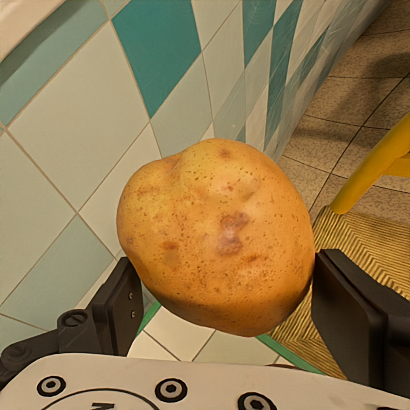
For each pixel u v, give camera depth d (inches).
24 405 2.33
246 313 3.41
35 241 13.64
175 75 14.67
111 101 12.65
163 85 14.39
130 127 14.19
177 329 15.30
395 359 2.38
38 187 12.31
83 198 14.35
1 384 3.60
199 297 3.63
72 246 15.52
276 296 3.27
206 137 20.04
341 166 37.07
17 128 10.48
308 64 32.46
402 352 2.34
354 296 2.67
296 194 3.45
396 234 19.45
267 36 20.51
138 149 15.37
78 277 17.25
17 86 9.74
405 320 2.32
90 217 15.35
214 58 16.50
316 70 36.79
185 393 1.97
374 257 19.47
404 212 31.79
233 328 3.64
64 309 17.98
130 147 14.87
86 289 18.48
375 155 17.03
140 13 11.36
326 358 18.22
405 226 19.42
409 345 2.37
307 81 35.95
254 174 3.37
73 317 4.10
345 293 2.81
